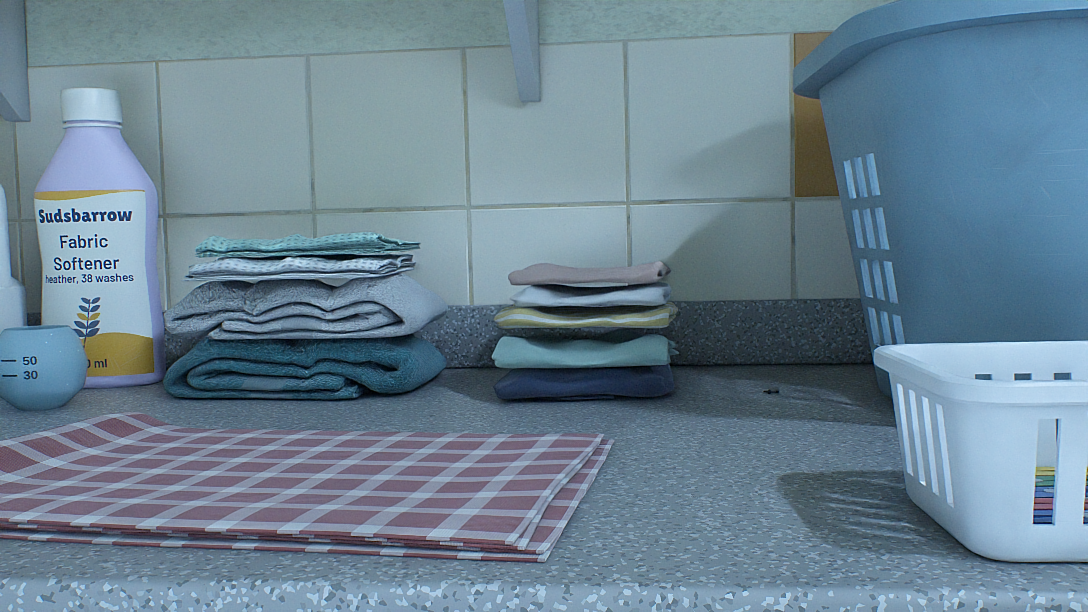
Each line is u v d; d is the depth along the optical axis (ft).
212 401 2.699
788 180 3.137
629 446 2.007
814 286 3.151
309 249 2.668
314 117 3.281
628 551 1.351
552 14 3.186
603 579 1.245
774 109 3.127
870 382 2.743
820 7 3.099
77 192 2.949
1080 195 1.840
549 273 2.736
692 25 3.143
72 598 1.290
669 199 3.181
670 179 3.175
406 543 1.372
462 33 3.219
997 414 1.228
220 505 1.537
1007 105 1.840
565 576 1.259
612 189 3.196
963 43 1.853
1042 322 1.913
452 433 2.105
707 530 1.436
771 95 3.126
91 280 2.972
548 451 1.859
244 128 3.307
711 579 1.235
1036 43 1.795
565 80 3.188
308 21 3.269
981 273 1.950
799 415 2.291
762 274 3.165
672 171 3.173
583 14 3.176
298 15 3.271
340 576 1.280
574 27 3.181
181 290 3.369
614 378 2.539
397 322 2.771
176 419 2.440
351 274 2.644
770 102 3.127
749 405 2.435
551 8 3.185
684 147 3.164
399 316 2.663
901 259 2.139
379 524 1.412
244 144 3.311
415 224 3.270
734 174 3.153
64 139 2.987
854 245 2.536
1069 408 1.219
